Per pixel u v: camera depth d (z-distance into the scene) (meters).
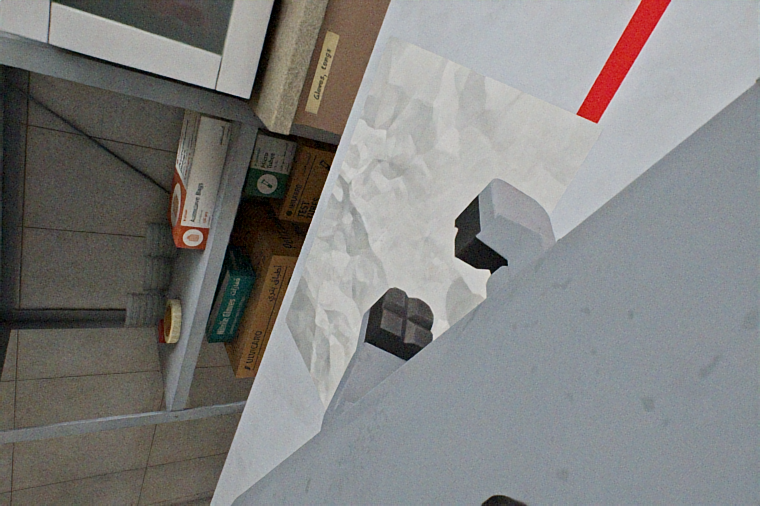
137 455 1.617
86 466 1.535
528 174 0.335
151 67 0.549
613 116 0.286
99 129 1.006
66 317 1.203
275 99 0.581
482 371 0.057
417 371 0.072
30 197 1.017
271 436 0.687
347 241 0.544
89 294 1.205
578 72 0.309
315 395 0.582
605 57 0.294
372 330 0.129
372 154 0.513
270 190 1.055
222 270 1.106
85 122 0.986
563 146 0.313
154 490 1.765
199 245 0.885
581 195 0.300
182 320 1.013
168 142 1.087
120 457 1.585
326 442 0.093
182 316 1.016
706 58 0.246
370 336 0.128
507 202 0.101
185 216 0.844
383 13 0.608
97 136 1.012
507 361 0.053
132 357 1.378
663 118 0.262
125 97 0.995
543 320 0.051
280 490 0.105
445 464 0.055
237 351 1.166
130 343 1.347
